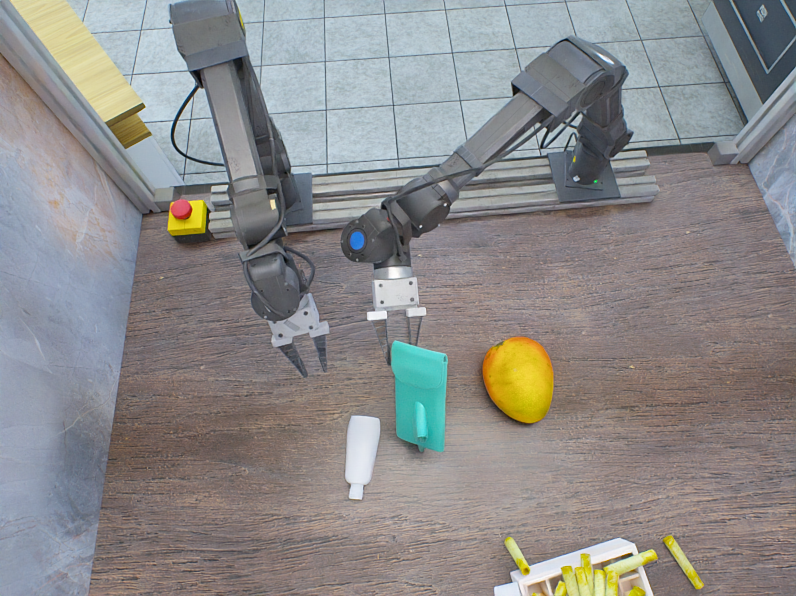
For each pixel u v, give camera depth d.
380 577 0.789
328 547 0.807
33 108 0.759
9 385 0.665
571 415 0.886
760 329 0.945
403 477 0.849
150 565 0.801
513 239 1.033
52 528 0.721
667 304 0.969
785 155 0.997
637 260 1.009
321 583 0.787
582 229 1.040
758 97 2.152
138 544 0.813
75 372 0.803
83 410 0.815
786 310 0.960
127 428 0.889
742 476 0.841
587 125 0.904
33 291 0.725
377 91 2.411
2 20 0.659
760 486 0.834
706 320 0.954
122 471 0.860
